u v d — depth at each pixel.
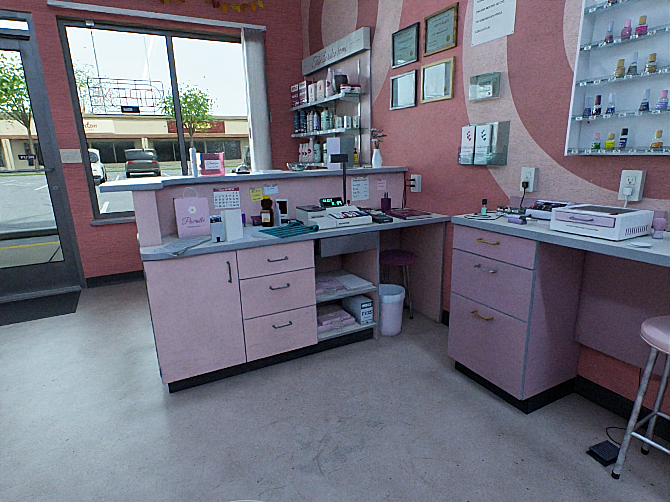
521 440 1.631
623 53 1.540
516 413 1.796
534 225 1.646
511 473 1.467
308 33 3.958
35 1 3.079
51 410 1.904
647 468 1.474
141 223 1.860
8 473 1.529
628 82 1.539
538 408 1.818
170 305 1.850
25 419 1.843
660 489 1.383
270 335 2.130
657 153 1.488
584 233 1.423
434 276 2.717
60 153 3.355
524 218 1.662
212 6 3.651
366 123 3.225
